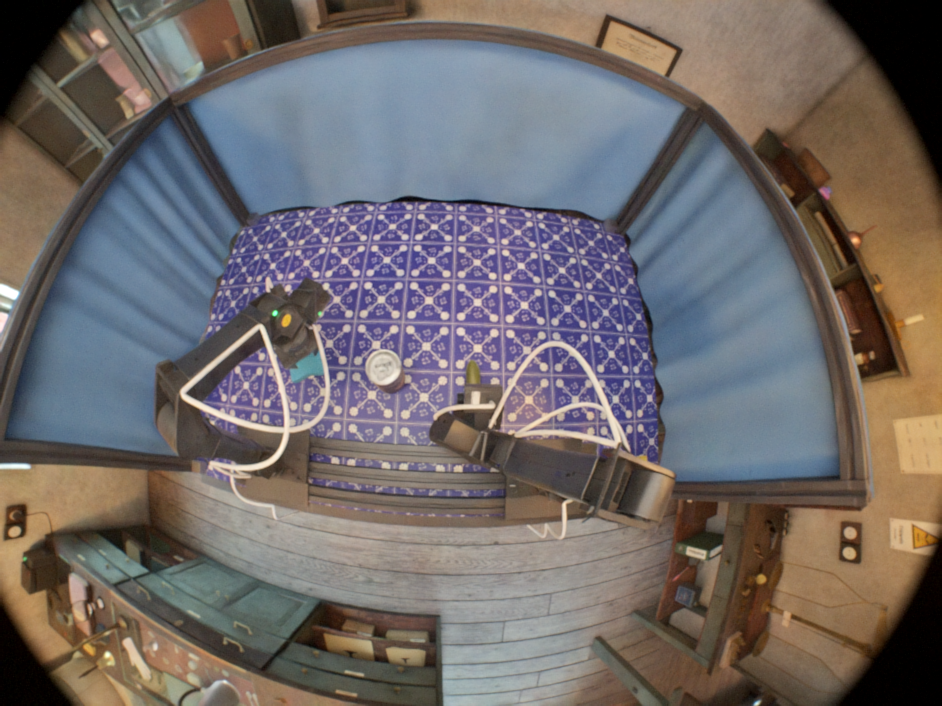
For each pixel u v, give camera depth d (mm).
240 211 812
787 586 505
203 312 756
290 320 467
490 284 861
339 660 682
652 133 554
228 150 577
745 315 449
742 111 587
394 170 815
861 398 150
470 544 1444
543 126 632
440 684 632
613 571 1393
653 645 1160
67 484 571
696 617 996
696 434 616
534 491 659
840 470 151
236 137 545
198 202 626
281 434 670
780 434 323
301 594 1252
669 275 733
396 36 339
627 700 972
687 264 646
